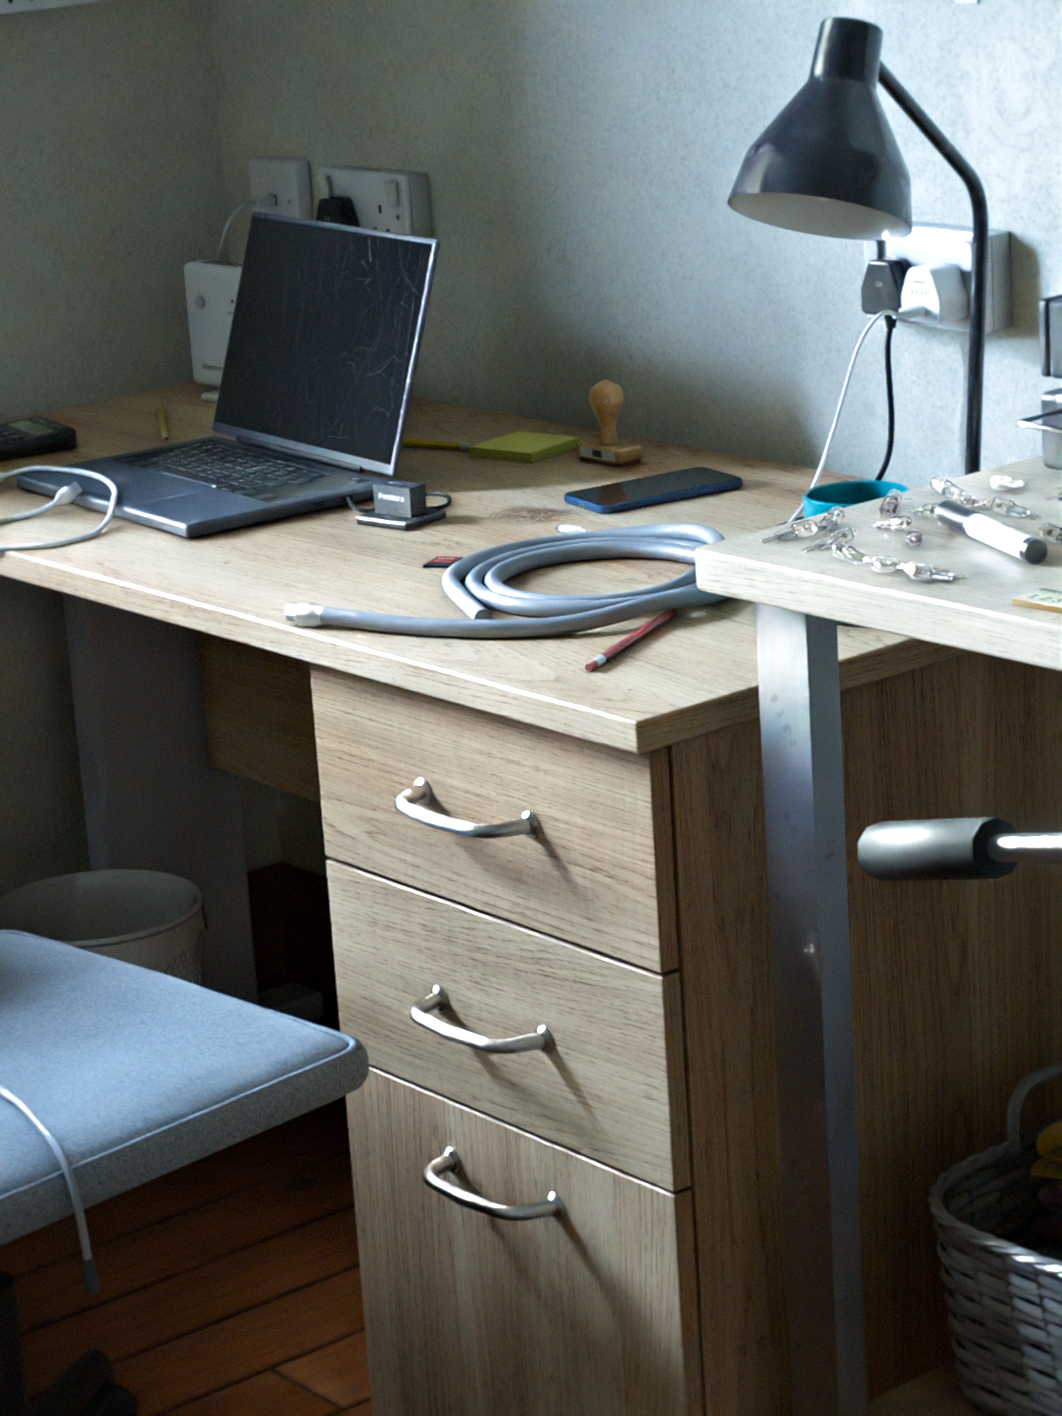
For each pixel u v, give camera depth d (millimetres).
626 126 3283
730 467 3182
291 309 3303
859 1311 2529
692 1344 2577
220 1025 2674
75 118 3687
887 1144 2676
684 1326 2568
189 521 3041
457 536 2987
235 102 3769
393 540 2988
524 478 3192
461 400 3577
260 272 3354
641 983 2510
